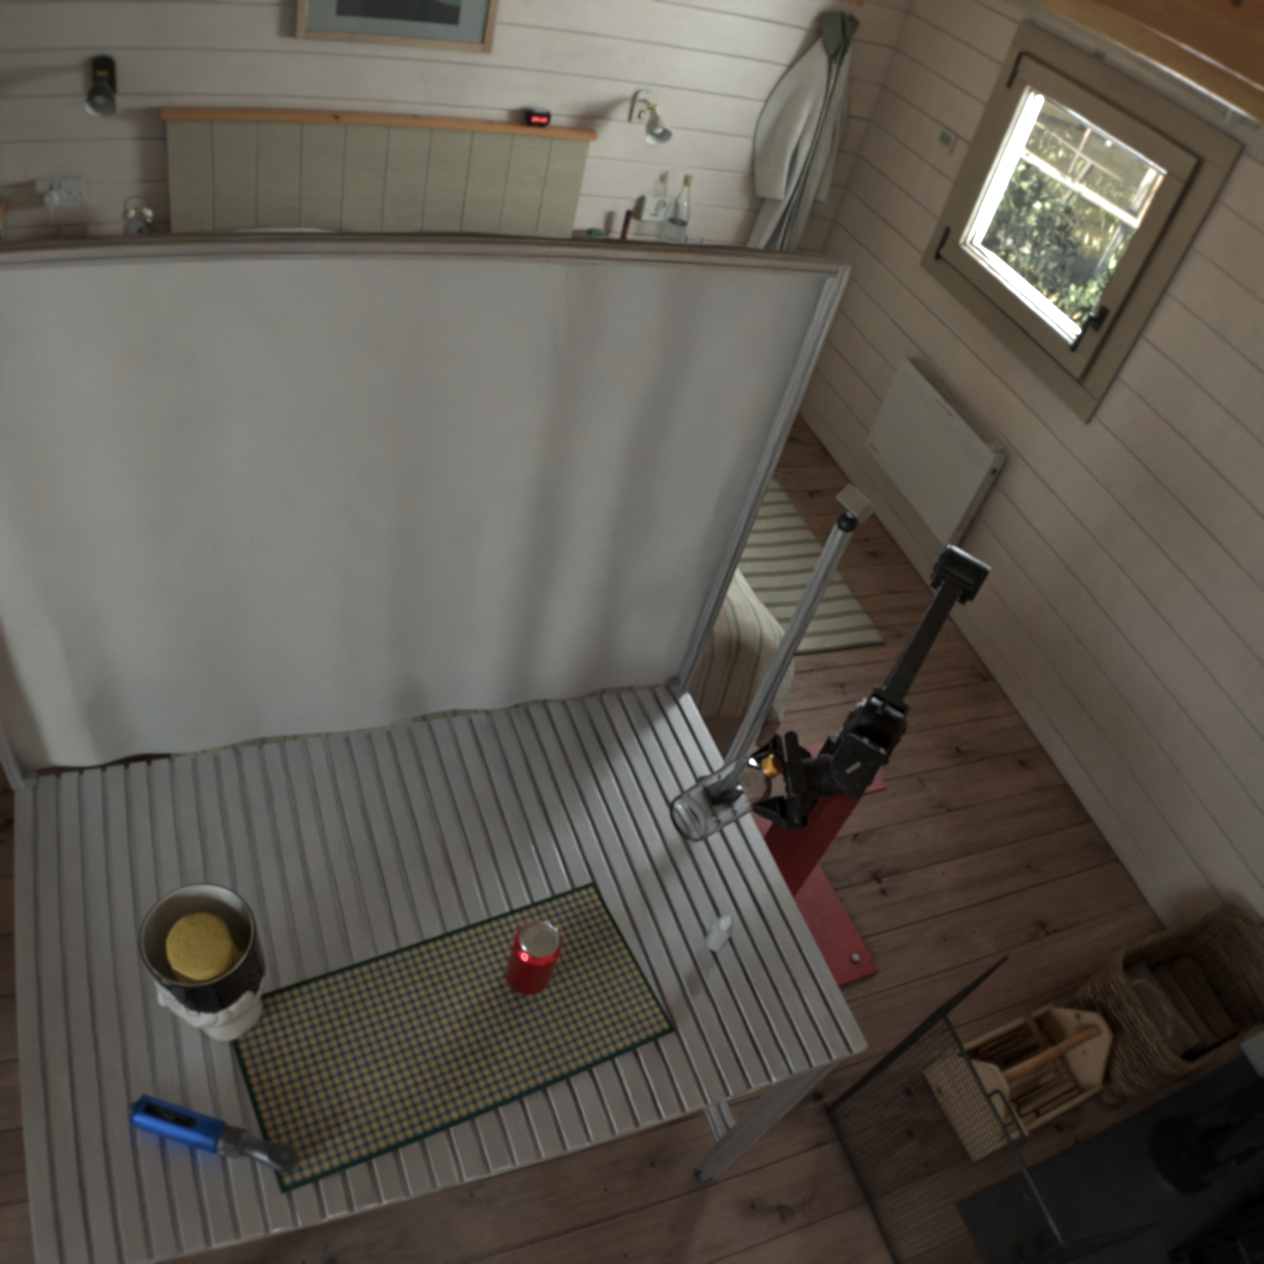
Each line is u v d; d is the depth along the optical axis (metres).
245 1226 1.073
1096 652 2.893
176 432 1.098
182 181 2.830
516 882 1.490
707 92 3.255
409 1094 1.231
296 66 2.733
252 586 1.320
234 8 2.537
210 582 1.284
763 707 1.534
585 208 3.446
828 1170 2.050
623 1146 1.998
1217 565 2.463
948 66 3.099
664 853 1.588
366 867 1.448
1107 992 2.227
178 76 2.623
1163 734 2.688
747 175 3.556
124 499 1.132
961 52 3.030
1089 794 2.971
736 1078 1.350
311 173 2.968
